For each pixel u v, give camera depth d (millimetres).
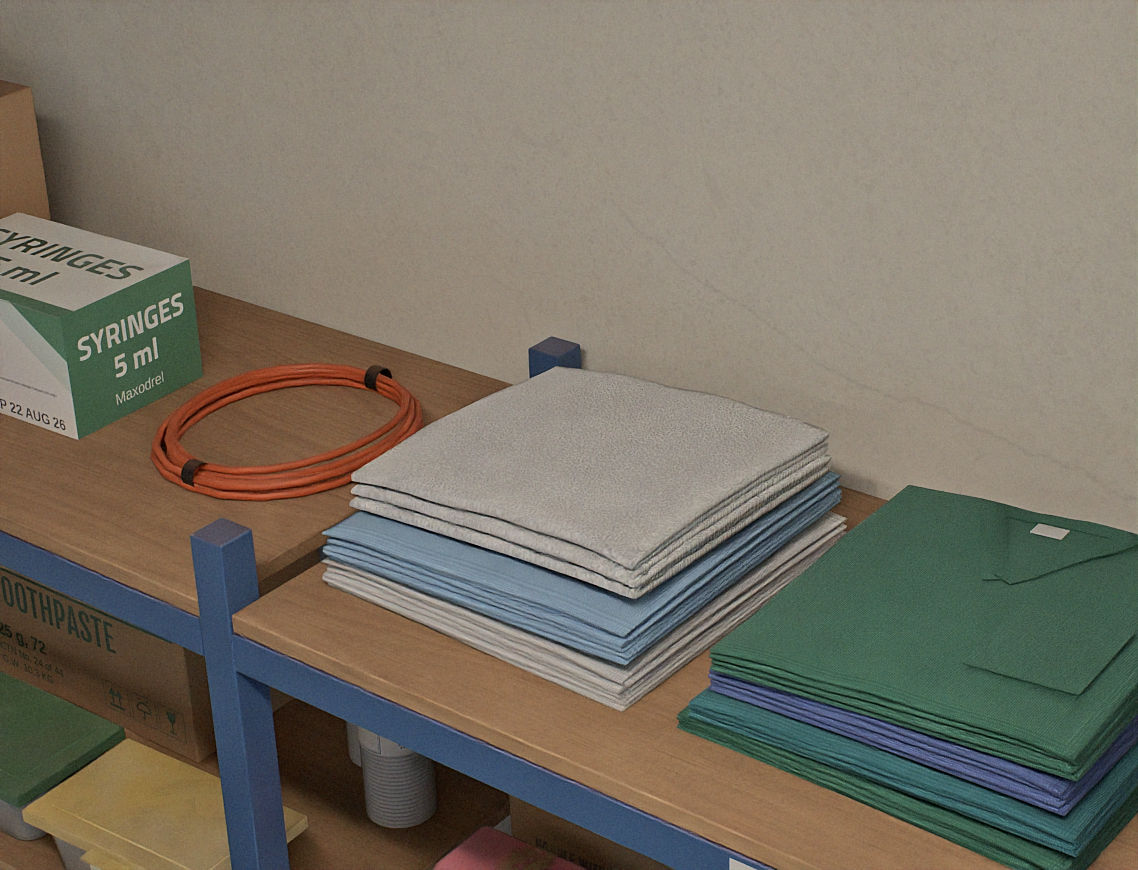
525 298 1985
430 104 1971
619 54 1810
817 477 1661
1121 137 1548
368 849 2039
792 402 1830
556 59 1856
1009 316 1662
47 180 2385
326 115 2063
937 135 1644
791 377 1821
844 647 1426
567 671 1536
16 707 2139
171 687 2154
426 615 1620
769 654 1428
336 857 2030
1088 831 1325
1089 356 1631
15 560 1823
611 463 1617
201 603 1671
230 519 1794
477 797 2107
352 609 1656
